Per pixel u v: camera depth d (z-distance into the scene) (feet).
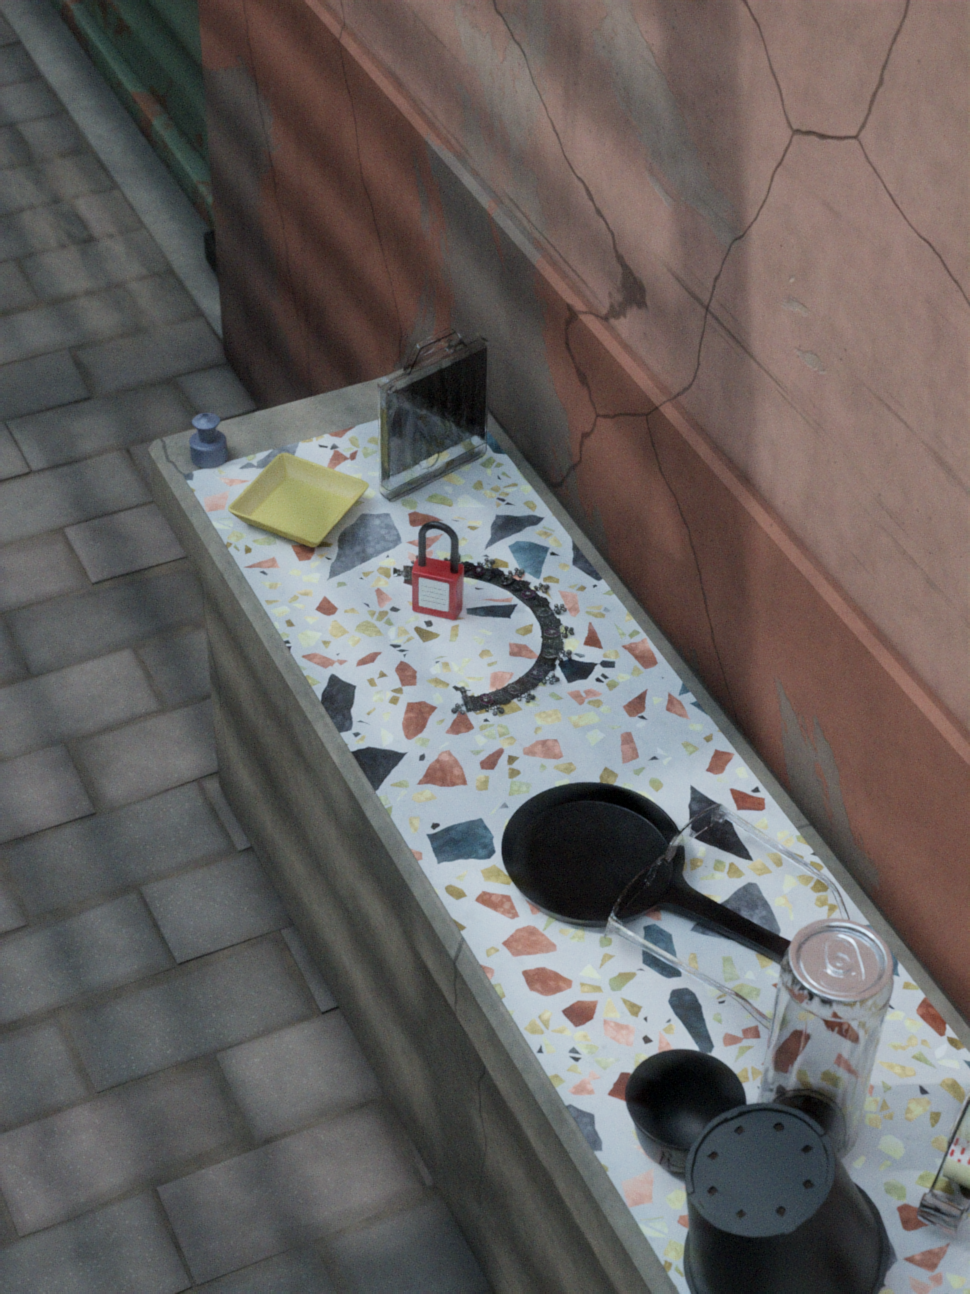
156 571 7.966
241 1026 6.543
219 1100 6.366
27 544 8.052
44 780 7.218
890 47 4.146
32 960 6.701
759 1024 4.836
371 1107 6.358
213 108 7.982
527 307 5.943
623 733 5.453
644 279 5.353
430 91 6.216
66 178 9.763
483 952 4.962
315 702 5.512
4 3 10.848
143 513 8.170
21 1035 6.512
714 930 5.020
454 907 5.052
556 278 5.753
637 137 5.170
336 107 6.825
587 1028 4.820
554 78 5.477
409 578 5.832
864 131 4.307
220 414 8.591
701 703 5.535
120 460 8.391
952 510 4.419
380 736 5.429
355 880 5.957
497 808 5.269
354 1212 6.113
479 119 5.965
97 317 9.032
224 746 6.939
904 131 4.185
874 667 4.810
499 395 6.309
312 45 6.856
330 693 5.531
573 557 5.910
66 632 7.718
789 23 4.436
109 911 6.838
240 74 7.585
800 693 5.162
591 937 4.999
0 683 7.549
